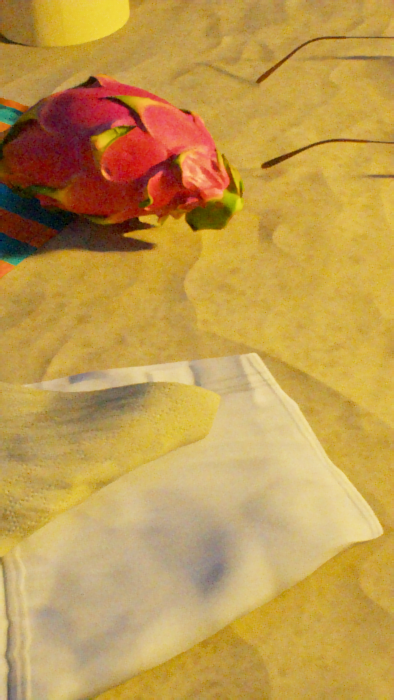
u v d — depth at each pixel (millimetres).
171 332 428
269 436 373
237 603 309
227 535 330
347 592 322
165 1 707
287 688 298
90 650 301
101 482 349
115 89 451
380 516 344
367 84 586
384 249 460
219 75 611
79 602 322
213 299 443
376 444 369
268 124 559
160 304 443
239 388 395
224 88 597
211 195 449
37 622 317
